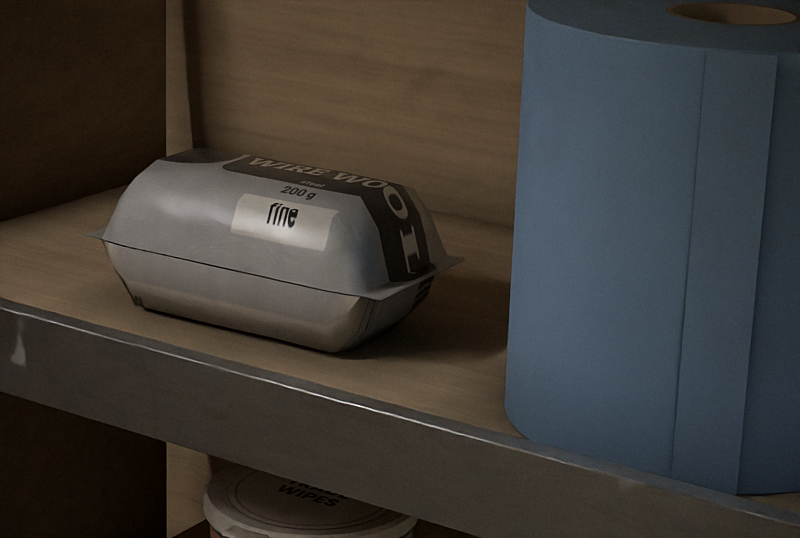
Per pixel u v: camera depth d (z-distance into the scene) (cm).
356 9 125.2
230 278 98.9
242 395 87.2
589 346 83.9
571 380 85.0
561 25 82.1
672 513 76.2
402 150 127.1
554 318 85.3
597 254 82.5
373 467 84.0
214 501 101.2
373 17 124.7
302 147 131.7
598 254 82.5
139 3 127.4
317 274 96.0
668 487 76.3
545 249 85.2
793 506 82.4
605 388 83.8
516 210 88.9
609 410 83.9
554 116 83.3
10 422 124.3
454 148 124.7
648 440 83.3
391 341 101.0
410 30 123.4
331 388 85.5
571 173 82.8
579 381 84.7
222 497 102.1
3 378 95.6
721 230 79.8
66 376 93.1
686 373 81.9
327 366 96.9
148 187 101.2
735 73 77.8
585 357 84.1
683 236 80.3
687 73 78.4
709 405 82.0
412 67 124.3
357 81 127.2
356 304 95.6
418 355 99.0
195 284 100.3
